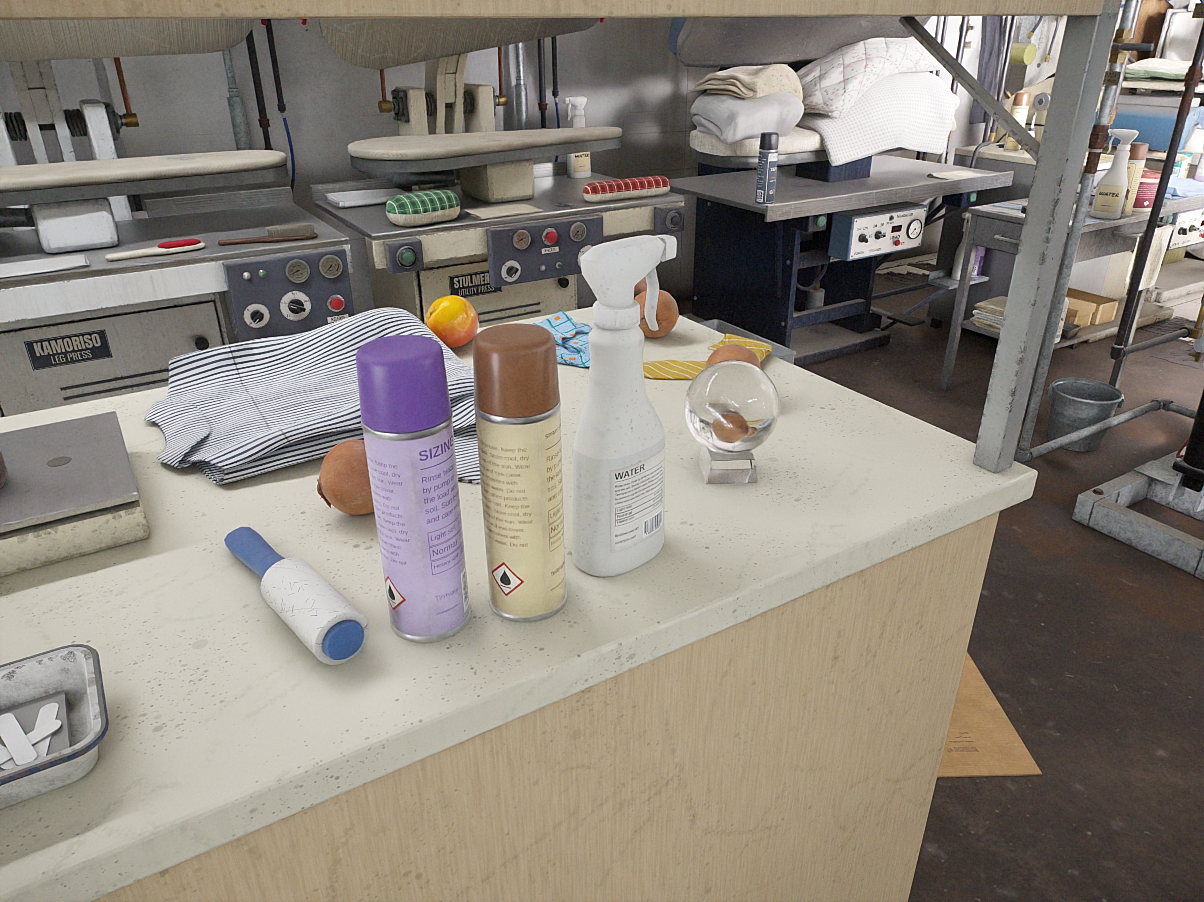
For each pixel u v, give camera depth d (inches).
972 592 39.78
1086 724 72.06
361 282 142.18
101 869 20.28
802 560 30.90
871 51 126.03
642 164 161.92
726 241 150.58
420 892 27.72
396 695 24.81
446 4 17.72
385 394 23.19
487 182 109.74
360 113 132.04
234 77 118.69
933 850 61.22
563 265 108.72
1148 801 64.97
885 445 39.18
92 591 29.39
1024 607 86.37
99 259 86.34
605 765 30.27
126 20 91.18
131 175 88.01
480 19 110.43
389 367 22.87
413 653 26.45
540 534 26.47
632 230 113.96
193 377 44.36
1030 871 59.68
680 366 47.83
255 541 30.43
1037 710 73.54
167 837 20.90
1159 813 63.99
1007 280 148.22
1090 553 95.03
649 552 30.70
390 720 23.92
